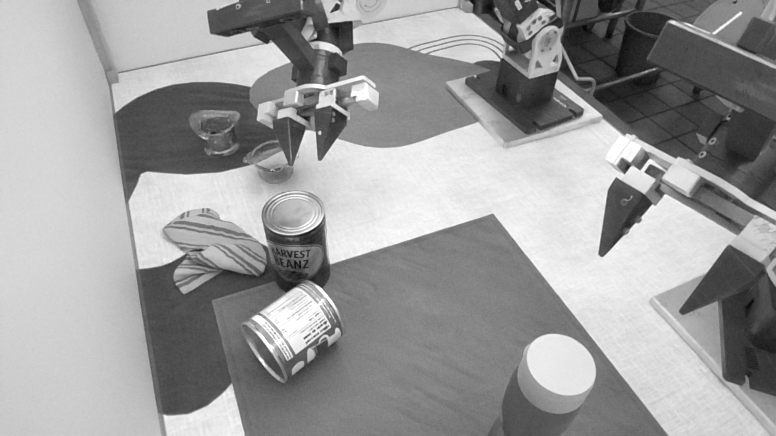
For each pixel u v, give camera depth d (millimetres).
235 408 553
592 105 957
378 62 1045
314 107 667
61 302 357
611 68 2595
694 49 297
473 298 653
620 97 2416
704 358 592
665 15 2452
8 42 413
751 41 286
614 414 551
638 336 618
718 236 731
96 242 512
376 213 754
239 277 672
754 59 278
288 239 579
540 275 679
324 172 814
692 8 3103
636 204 414
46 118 463
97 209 562
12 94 385
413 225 739
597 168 829
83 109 654
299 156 840
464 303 648
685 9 3090
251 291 656
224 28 579
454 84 969
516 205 769
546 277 678
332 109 628
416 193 784
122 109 926
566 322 630
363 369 585
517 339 614
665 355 601
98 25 923
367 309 640
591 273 683
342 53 701
